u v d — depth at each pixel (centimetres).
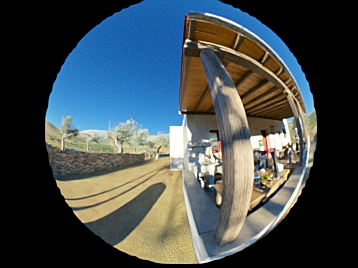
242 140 28.6
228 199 25.4
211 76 43.2
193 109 306.3
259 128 316.3
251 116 322.6
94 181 152.4
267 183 51.4
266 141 332.5
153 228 62.8
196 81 144.2
